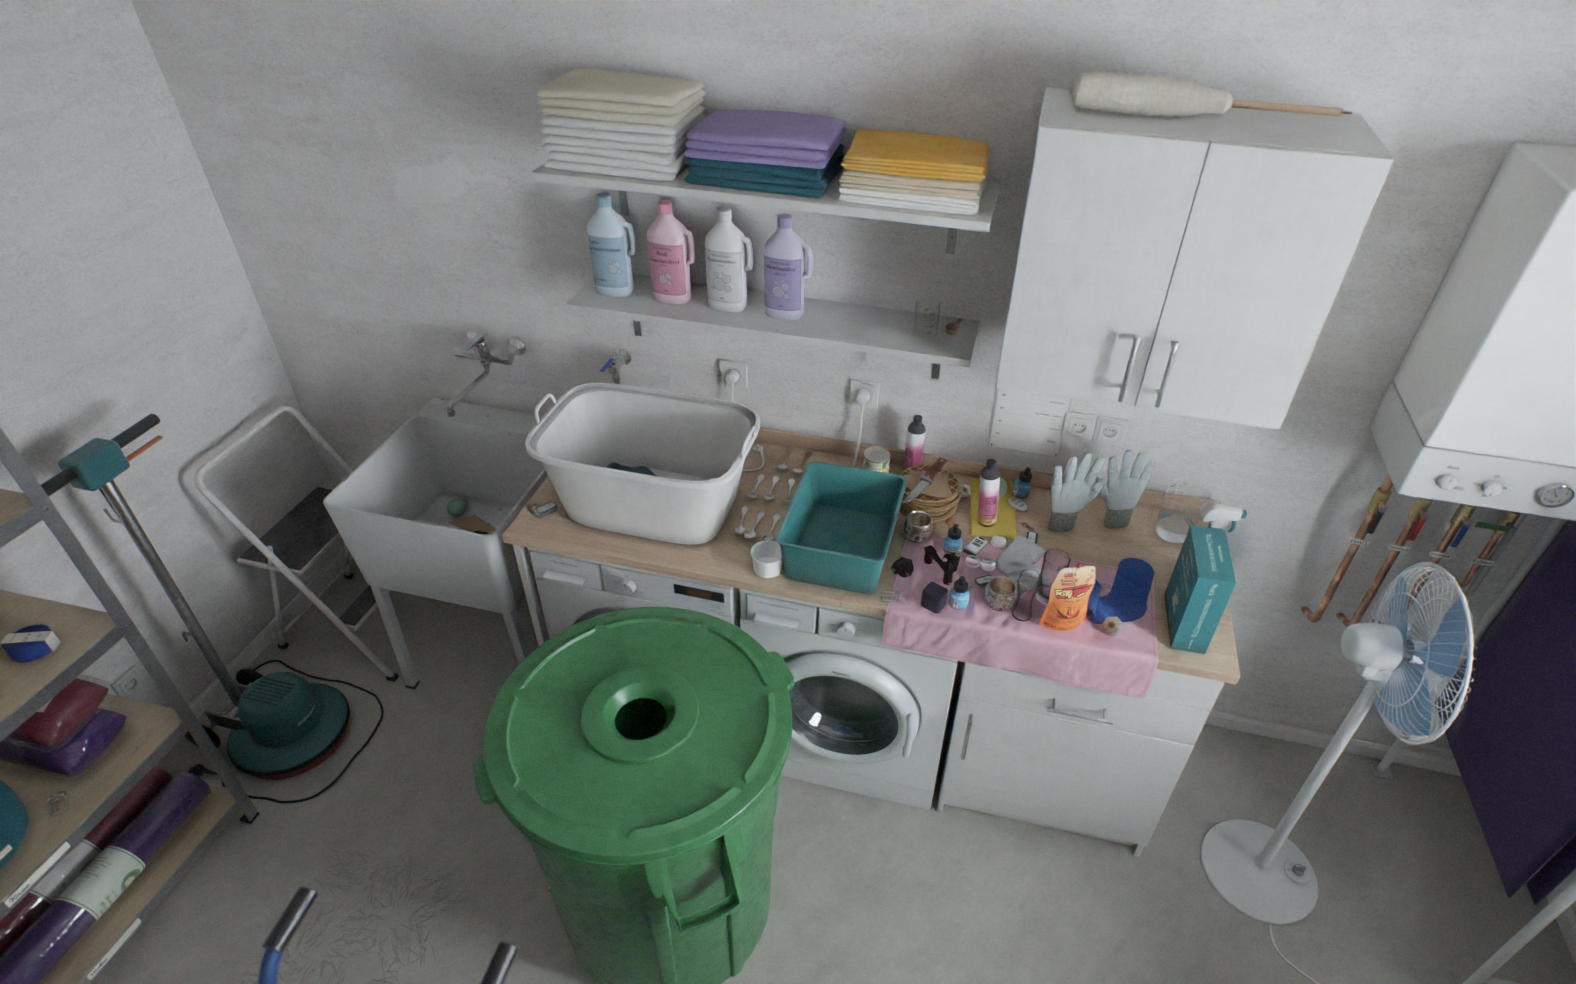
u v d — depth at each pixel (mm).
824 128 2105
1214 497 2586
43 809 2248
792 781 2921
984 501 2475
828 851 2733
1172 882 2677
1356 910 2624
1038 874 2688
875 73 2113
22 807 2192
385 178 2611
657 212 2468
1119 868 2708
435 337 2931
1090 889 2655
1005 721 2478
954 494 2529
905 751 2527
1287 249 1843
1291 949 2532
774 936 2530
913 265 2382
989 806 2732
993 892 2642
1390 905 2639
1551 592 2250
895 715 2530
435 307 2856
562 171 2180
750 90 2207
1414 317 2152
